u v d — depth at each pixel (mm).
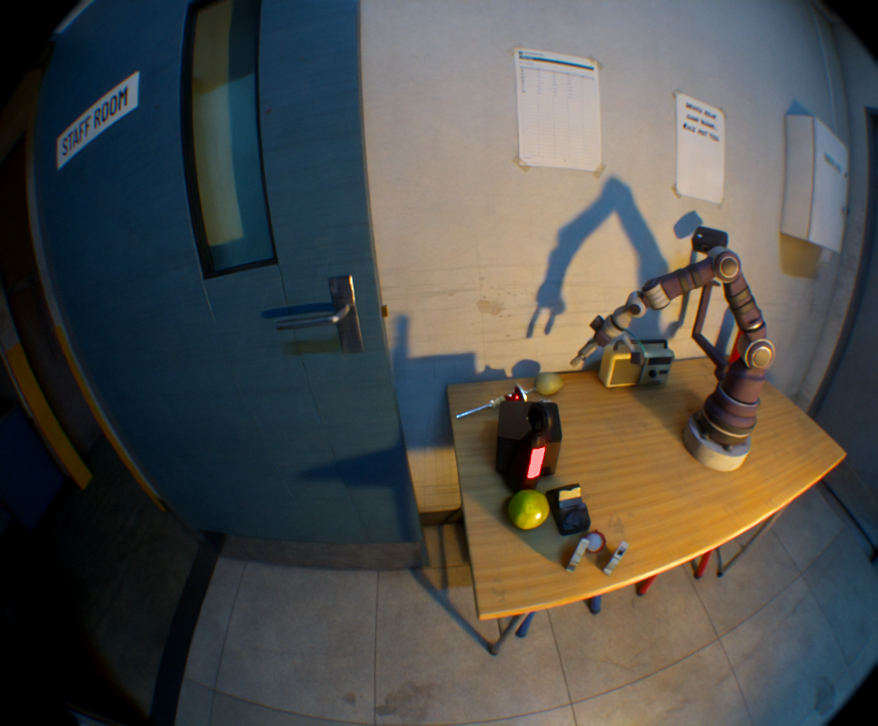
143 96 275
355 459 742
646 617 766
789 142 515
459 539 1170
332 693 607
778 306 864
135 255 435
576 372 891
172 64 261
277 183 433
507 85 528
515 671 690
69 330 507
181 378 588
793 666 315
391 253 703
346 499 819
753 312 410
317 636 786
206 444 690
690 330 878
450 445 1007
